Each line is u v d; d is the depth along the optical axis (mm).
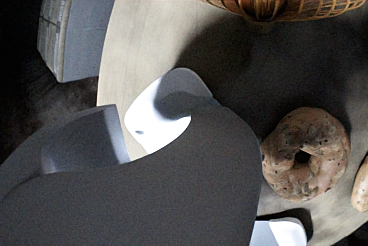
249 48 105
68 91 1320
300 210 120
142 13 138
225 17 104
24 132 881
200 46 124
